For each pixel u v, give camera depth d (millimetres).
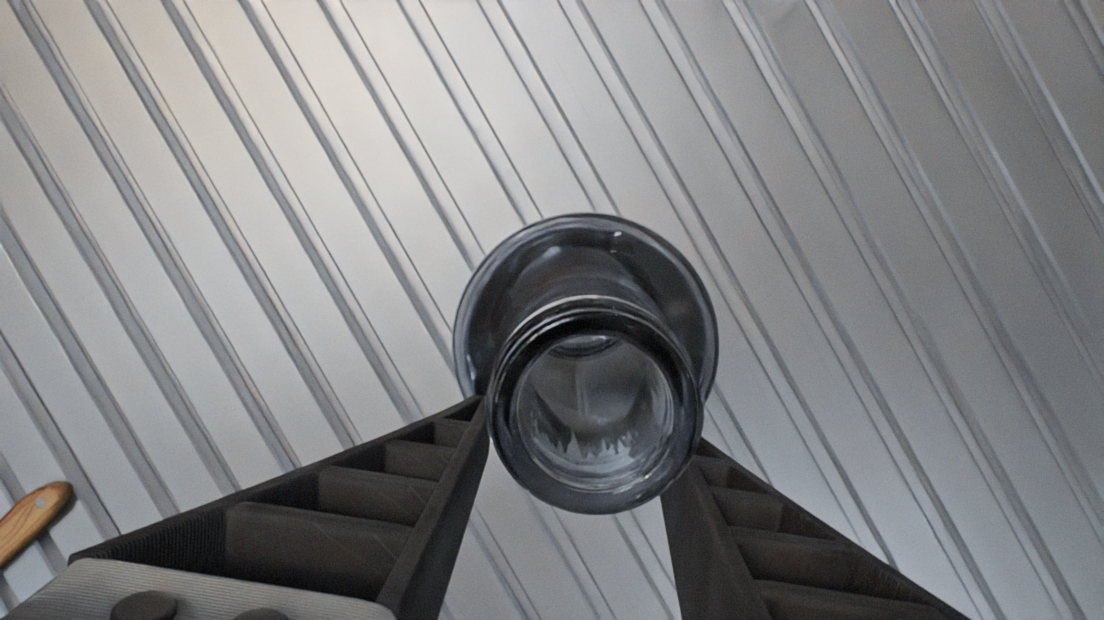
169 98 377
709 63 365
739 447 388
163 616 54
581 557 383
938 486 372
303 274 380
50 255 385
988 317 378
